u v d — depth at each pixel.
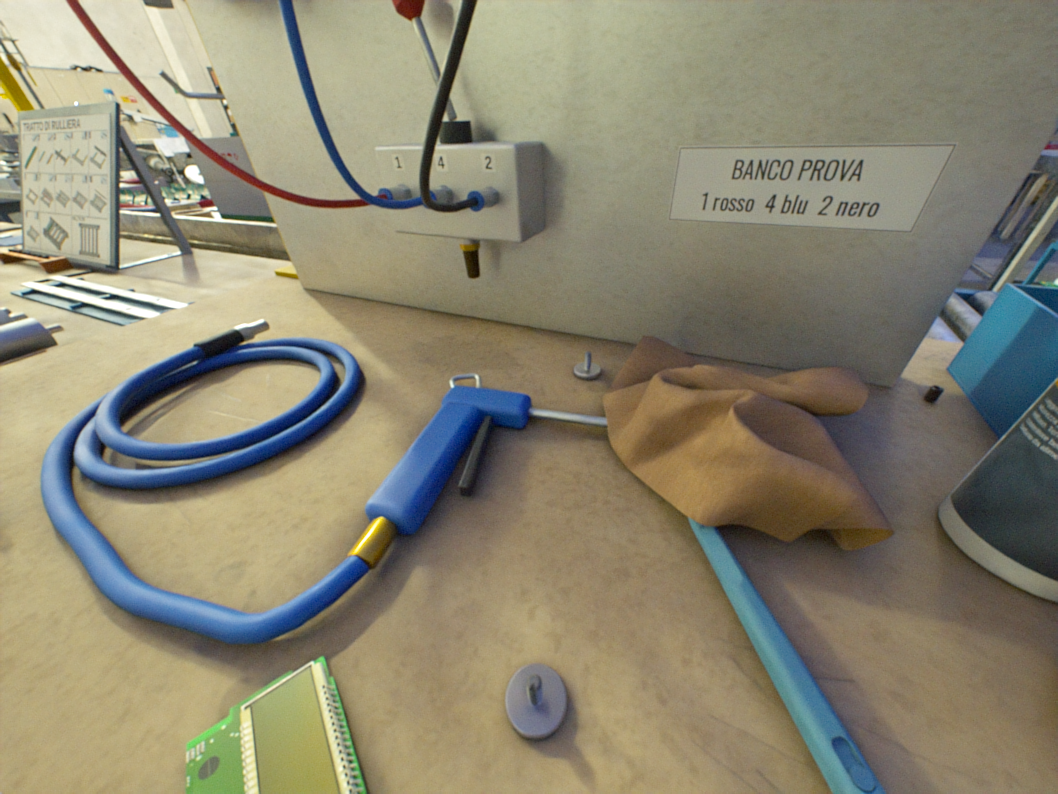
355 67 0.346
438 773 0.133
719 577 0.181
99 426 0.265
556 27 0.272
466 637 0.168
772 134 0.256
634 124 0.285
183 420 0.304
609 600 0.180
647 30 0.254
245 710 0.143
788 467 0.171
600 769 0.133
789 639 0.164
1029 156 0.217
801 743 0.137
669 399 0.225
